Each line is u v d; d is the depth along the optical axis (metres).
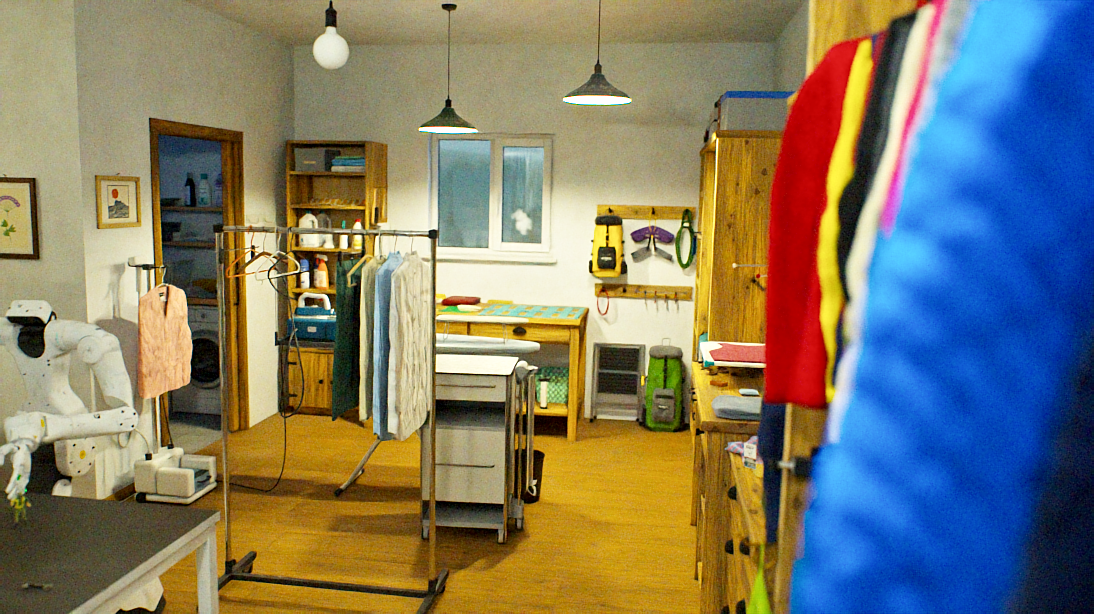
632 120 6.220
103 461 4.463
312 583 3.493
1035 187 0.423
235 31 5.647
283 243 6.506
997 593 0.438
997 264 0.425
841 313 1.241
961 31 0.868
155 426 4.653
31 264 4.306
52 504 2.503
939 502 0.426
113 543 2.241
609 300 6.414
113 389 2.825
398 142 6.507
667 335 6.381
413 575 3.785
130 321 4.650
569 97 4.315
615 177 6.291
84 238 4.247
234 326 5.882
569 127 6.296
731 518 3.077
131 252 4.634
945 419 0.429
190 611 3.410
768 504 2.020
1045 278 0.425
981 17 0.450
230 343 5.856
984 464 0.424
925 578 0.425
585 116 6.268
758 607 1.753
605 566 3.921
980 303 0.428
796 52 4.945
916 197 0.455
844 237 1.172
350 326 3.296
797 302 1.544
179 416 6.323
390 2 4.981
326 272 6.345
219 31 5.445
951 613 0.426
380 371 3.114
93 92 4.266
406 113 6.469
